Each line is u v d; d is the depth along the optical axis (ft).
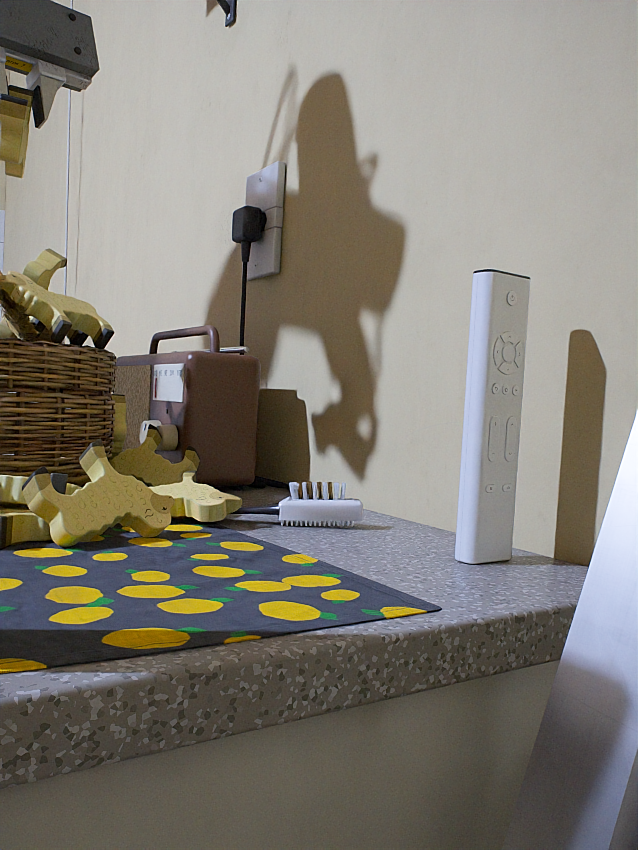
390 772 1.034
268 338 2.637
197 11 3.269
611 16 1.460
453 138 1.840
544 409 1.578
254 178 2.682
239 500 1.673
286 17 2.580
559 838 0.867
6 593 1.036
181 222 3.372
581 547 1.490
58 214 5.441
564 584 1.291
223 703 0.823
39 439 1.720
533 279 1.612
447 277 1.846
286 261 2.540
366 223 2.146
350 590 1.156
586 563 1.479
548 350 1.573
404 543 1.595
